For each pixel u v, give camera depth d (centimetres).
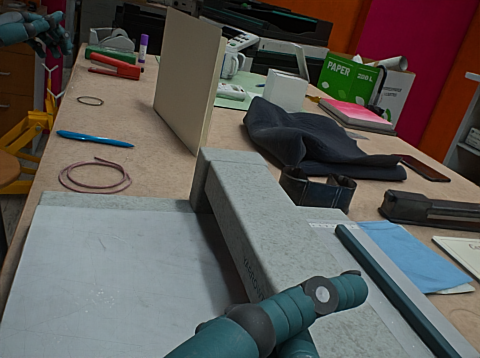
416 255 60.0
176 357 14.0
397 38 308.9
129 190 60.7
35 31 61.4
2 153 130.2
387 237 63.3
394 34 306.7
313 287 17.4
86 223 41.8
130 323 31.4
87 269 35.7
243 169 45.6
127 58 134.3
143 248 40.2
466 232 75.3
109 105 94.6
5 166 123.3
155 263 38.5
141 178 65.1
